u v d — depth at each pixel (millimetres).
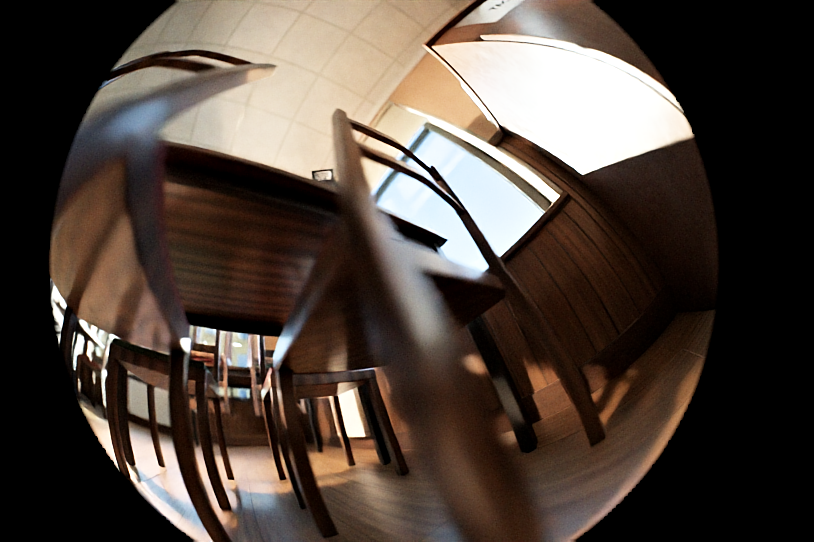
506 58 242
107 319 90
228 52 827
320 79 1504
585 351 380
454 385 78
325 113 1831
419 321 100
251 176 349
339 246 175
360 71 1544
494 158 931
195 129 1297
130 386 655
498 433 65
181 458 88
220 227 401
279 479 447
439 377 79
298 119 1782
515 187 841
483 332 476
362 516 207
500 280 386
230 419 1474
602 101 122
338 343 306
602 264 388
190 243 390
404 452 738
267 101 1488
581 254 453
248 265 522
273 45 1005
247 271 537
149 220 90
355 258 154
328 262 189
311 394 699
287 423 281
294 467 225
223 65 921
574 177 477
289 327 278
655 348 147
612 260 358
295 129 1860
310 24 941
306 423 1849
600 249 398
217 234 411
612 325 325
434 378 79
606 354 309
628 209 257
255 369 1254
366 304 131
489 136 800
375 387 664
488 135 805
